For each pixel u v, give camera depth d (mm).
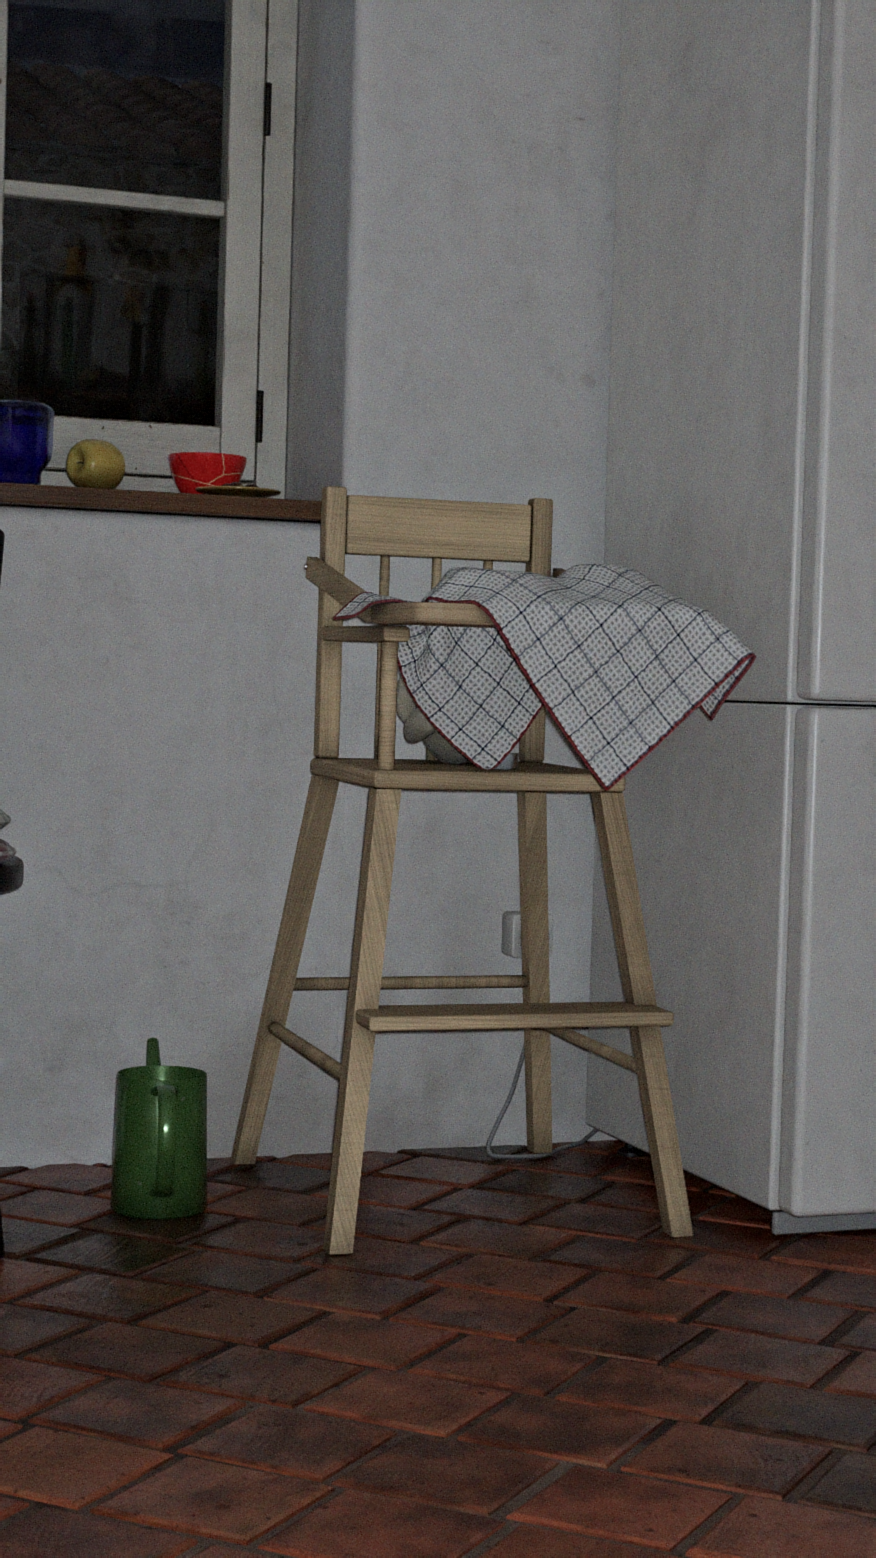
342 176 3392
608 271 3488
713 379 3117
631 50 3381
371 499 3164
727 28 3093
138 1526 1896
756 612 2993
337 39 3425
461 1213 3036
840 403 2844
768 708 2958
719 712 3087
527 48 3426
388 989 3422
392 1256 2800
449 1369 2342
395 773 2893
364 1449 2092
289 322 3641
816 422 2853
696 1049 3137
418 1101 3446
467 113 3399
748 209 3029
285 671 3345
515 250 3435
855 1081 2897
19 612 3210
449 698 2920
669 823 3225
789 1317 2577
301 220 3587
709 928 3106
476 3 3396
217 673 3310
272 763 3345
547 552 3244
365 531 3164
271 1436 2120
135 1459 2043
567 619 2708
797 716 2887
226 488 3319
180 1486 1978
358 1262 2765
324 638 3131
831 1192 2893
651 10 3318
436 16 3376
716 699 2817
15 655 3211
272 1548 1850
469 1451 2094
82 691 3245
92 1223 2914
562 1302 2617
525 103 3429
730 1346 2453
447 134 3390
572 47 3451
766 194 2983
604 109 3473
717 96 3118
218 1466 2031
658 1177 2953
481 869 3463
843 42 2823
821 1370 2377
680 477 3208
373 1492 1991
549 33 3437
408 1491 1984
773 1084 2933
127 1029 3290
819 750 2857
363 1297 2602
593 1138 3548
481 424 3430
